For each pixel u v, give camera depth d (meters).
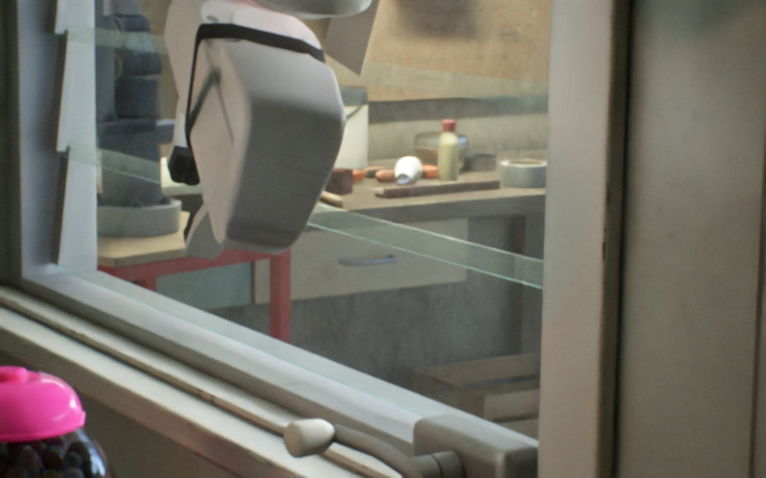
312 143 0.826
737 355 0.813
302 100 0.832
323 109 0.834
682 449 0.849
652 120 0.849
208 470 1.258
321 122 0.829
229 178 0.827
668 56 0.836
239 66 0.836
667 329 0.851
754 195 0.797
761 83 0.788
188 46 0.938
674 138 0.837
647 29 0.847
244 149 0.817
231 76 0.833
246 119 0.815
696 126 0.824
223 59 0.845
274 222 0.838
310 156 0.827
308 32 0.910
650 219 0.855
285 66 0.852
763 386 0.801
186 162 0.960
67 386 1.085
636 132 0.859
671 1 0.832
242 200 0.828
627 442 0.881
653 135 0.849
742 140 0.800
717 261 0.819
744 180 0.801
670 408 0.853
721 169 0.813
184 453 1.287
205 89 0.899
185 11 0.955
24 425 1.043
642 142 0.856
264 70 0.842
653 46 0.844
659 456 0.863
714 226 0.819
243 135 0.816
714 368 0.826
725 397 0.822
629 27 0.857
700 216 0.827
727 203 0.811
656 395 0.861
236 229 0.835
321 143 0.828
